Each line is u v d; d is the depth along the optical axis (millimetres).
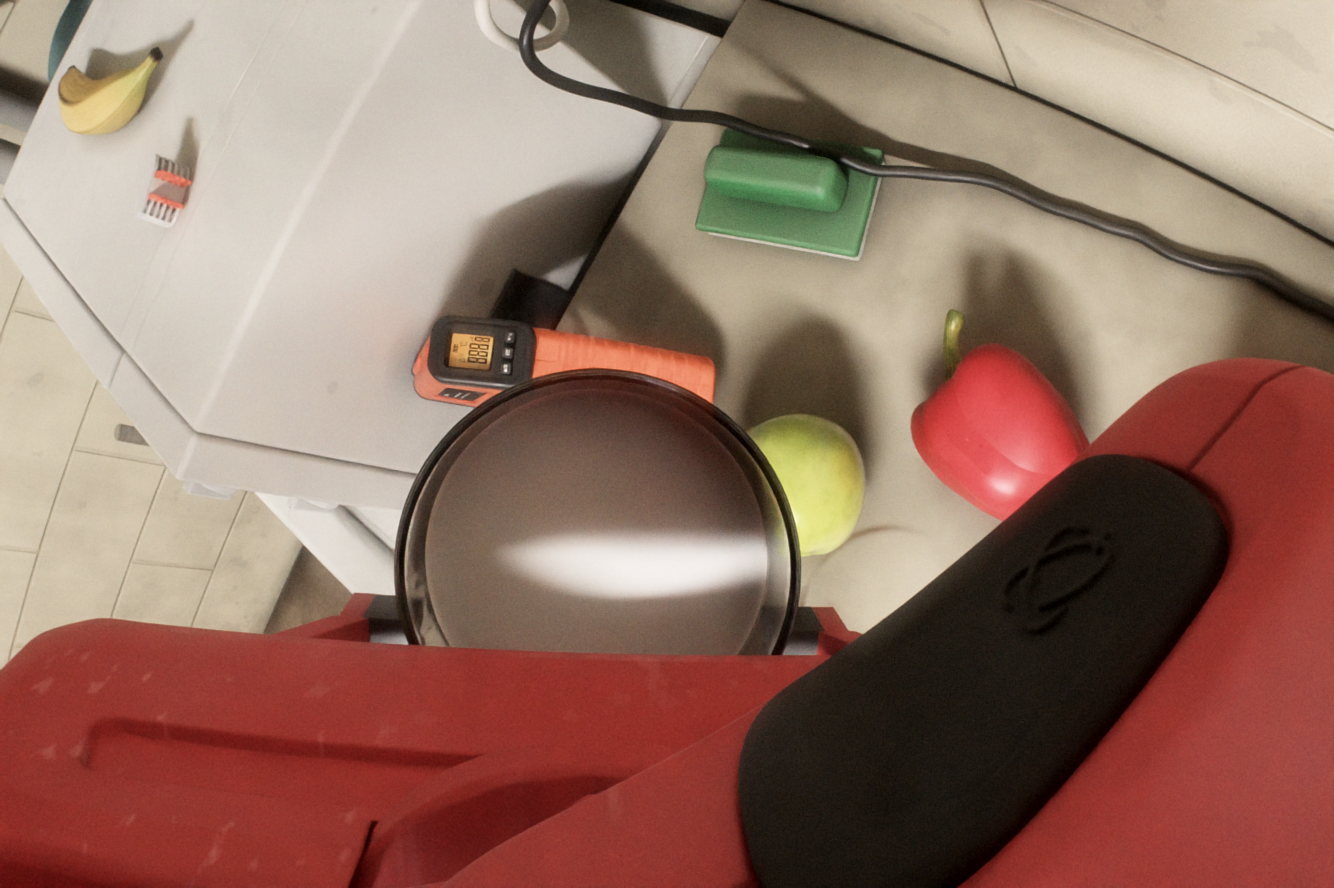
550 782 103
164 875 95
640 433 217
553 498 216
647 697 150
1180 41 373
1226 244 474
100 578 1602
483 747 132
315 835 105
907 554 534
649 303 632
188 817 104
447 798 103
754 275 602
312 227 518
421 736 133
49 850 94
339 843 104
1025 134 535
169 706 131
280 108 530
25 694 126
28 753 110
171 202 547
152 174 539
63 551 1510
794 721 57
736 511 219
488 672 155
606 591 216
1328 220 431
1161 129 474
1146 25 380
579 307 656
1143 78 431
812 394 574
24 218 687
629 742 109
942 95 562
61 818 98
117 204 606
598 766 103
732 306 605
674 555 217
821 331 577
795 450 494
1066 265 516
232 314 518
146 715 128
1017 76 530
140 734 126
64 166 664
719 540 218
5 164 767
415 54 511
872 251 569
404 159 544
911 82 572
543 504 216
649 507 217
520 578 215
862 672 58
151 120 604
